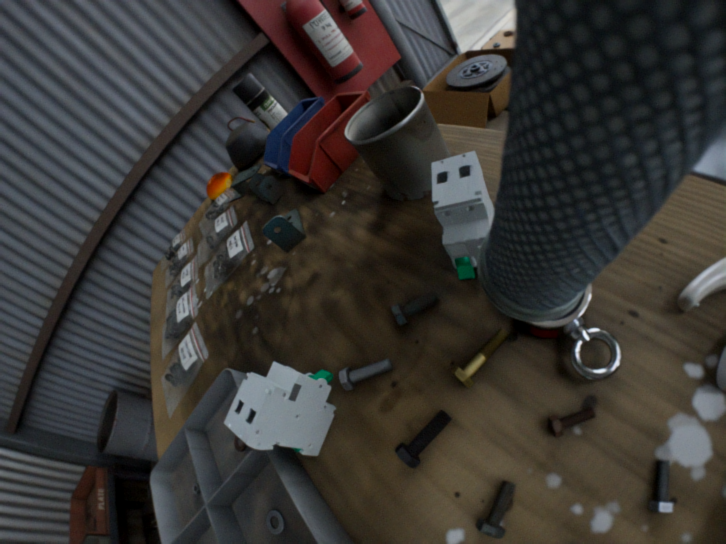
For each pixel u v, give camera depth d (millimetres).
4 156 721
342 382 237
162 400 430
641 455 106
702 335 112
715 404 90
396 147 273
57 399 1204
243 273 473
